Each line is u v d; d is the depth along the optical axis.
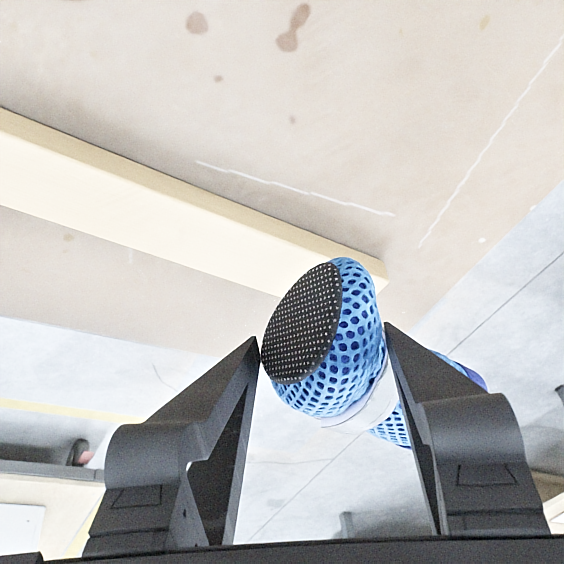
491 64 0.328
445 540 0.133
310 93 0.329
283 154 0.354
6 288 0.412
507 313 1.810
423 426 0.158
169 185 0.350
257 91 0.325
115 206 0.344
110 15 0.292
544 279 1.715
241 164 0.357
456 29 0.312
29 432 2.022
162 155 0.348
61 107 0.322
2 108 0.318
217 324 0.459
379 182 0.376
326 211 0.388
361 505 2.672
